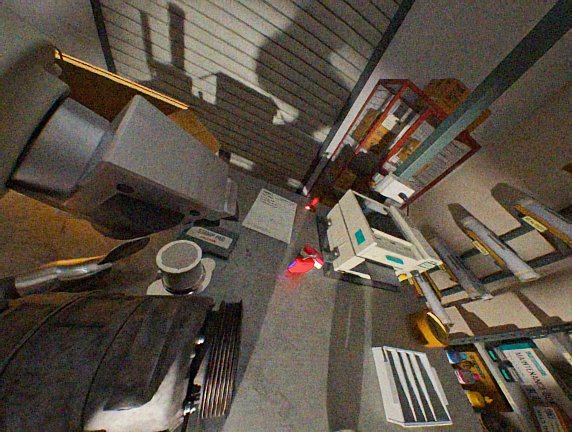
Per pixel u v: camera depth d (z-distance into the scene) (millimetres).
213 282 285
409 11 981
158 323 115
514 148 1417
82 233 244
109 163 54
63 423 86
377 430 239
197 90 1296
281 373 239
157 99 338
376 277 359
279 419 204
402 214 512
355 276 455
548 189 1162
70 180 62
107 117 357
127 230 83
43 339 99
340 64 1164
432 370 318
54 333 103
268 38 1077
